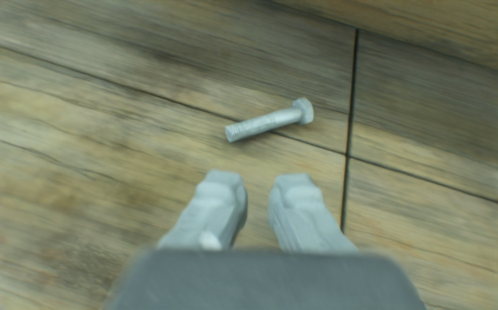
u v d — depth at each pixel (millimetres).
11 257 140
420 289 165
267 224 172
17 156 170
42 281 136
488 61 314
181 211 167
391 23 309
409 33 312
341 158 212
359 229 181
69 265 142
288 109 210
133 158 182
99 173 173
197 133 202
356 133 229
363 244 175
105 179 171
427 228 189
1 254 140
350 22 319
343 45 300
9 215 151
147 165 181
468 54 314
